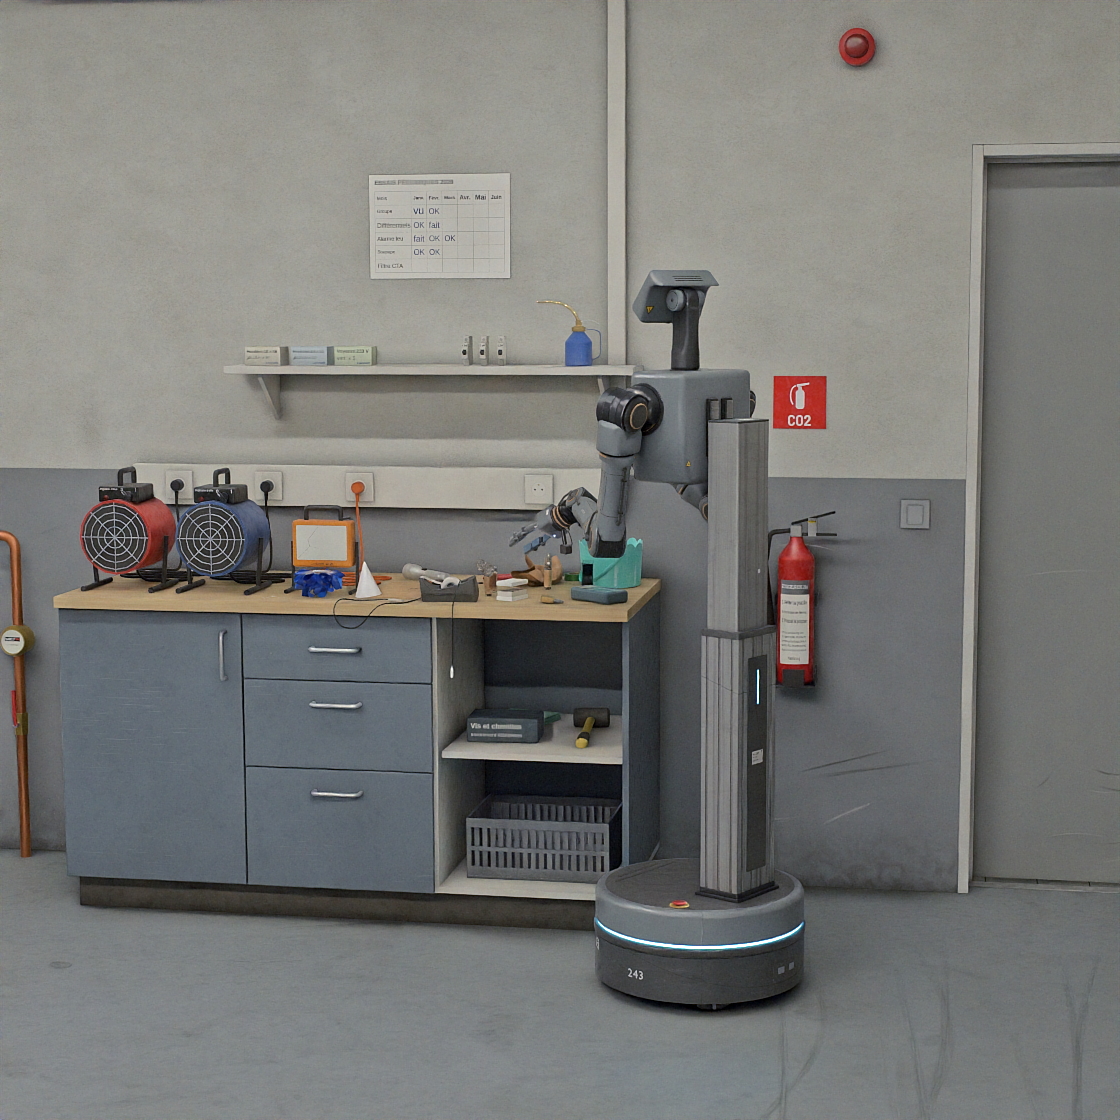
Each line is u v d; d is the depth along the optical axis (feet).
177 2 20.804
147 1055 16.192
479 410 20.753
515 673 20.964
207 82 20.847
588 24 20.107
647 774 20.034
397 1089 15.483
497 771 21.120
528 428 20.687
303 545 19.729
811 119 19.840
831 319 20.031
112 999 17.478
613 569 19.879
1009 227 20.138
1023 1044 16.359
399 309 20.775
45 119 21.194
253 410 21.171
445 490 20.775
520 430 20.704
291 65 20.674
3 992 17.663
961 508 20.020
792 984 17.351
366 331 20.862
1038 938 19.030
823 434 20.176
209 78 20.839
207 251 21.057
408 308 20.758
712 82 19.964
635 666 19.153
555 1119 14.911
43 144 21.230
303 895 19.766
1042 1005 17.249
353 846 19.380
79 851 19.880
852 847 20.604
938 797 20.393
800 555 19.974
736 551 16.896
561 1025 16.820
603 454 16.858
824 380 20.103
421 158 20.554
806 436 20.208
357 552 19.732
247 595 19.571
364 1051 16.260
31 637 21.612
